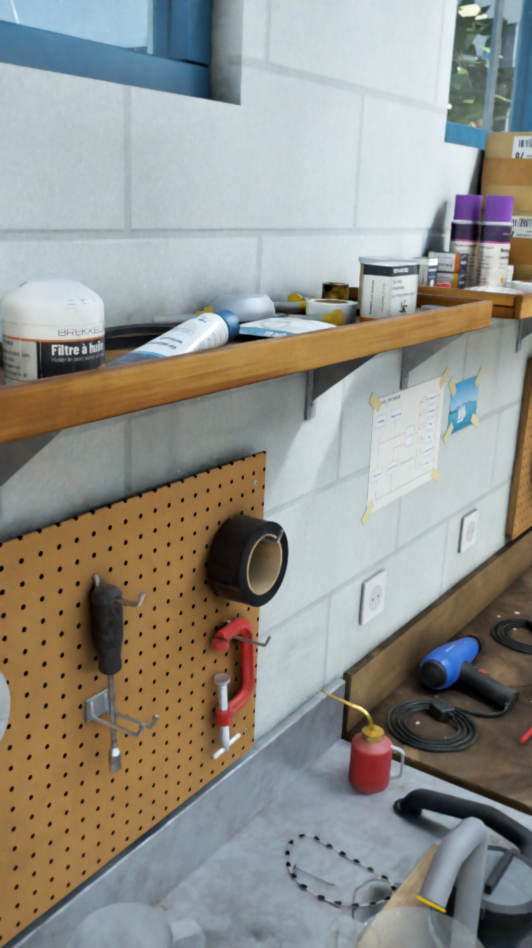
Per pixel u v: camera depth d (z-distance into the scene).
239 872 1.318
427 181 1.542
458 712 1.753
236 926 1.220
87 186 0.913
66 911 1.087
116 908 1.172
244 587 1.157
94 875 1.135
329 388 1.335
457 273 1.567
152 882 1.230
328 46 1.217
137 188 0.972
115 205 0.950
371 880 1.313
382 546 1.685
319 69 1.210
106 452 1.013
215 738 1.285
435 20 1.452
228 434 1.202
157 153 0.987
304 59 1.178
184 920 1.227
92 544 0.991
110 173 0.935
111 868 1.149
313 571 1.478
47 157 0.864
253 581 1.225
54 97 0.857
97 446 0.999
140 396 0.692
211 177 1.070
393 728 1.697
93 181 0.918
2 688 0.842
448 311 1.145
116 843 1.137
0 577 0.890
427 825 1.435
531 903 1.122
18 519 0.924
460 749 1.634
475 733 1.681
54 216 0.885
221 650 1.211
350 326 0.946
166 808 1.216
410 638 1.846
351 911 1.254
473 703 1.794
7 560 0.893
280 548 1.216
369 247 1.420
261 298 1.091
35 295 0.648
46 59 0.895
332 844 1.384
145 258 1.003
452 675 1.808
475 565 2.152
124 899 1.183
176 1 1.055
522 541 2.374
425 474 1.786
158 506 1.074
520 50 2.007
